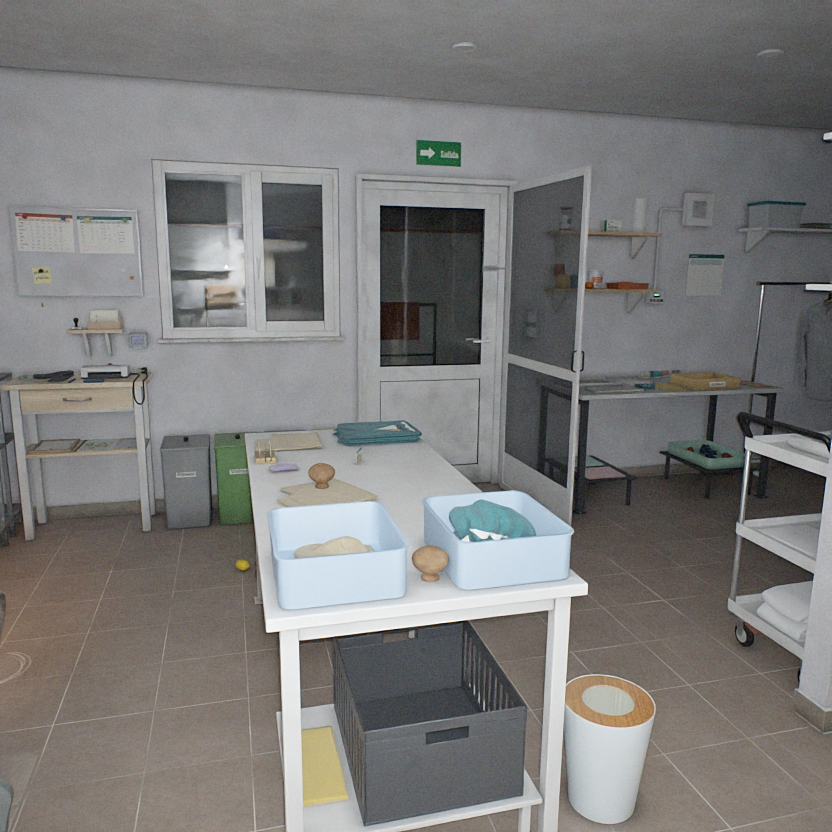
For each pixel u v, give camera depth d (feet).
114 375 13.404
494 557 5.412
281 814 6.655
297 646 5.115
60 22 10.311
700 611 10.750
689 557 12.790
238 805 6.761
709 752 7.586
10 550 12.755
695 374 16.163
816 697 8.022
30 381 12.950
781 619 9.115
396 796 5.685
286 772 5.293
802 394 18.699
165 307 14.275
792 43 10.872
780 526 9.618
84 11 9.856
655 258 16.789
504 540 5.383
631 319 16.943
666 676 9.006
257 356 14.827
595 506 15.519
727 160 16.774
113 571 11.924
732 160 16.809
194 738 7.715
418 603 5.213
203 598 10.988
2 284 13.338
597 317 16.698
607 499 16.009
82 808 6.700
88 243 13.552
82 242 13.522
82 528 13.866
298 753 5.288
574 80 13.111
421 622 5.370
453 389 16.507
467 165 15.186
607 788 6.457
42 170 13.140
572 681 6.957
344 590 5.142
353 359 15.373
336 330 15.267
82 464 14.345
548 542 5.511
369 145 14.576
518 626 10.232
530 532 5.848
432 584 5.519
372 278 15.461
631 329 16.996
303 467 8.735
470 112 14.980
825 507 7.787
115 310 13.722
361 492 7.612
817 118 16.058
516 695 6.023
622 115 15.873
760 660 9.404
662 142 16.253
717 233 17.090
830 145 17.426
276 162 14.173
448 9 9.622
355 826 5.668
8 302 13.423
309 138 14.246
